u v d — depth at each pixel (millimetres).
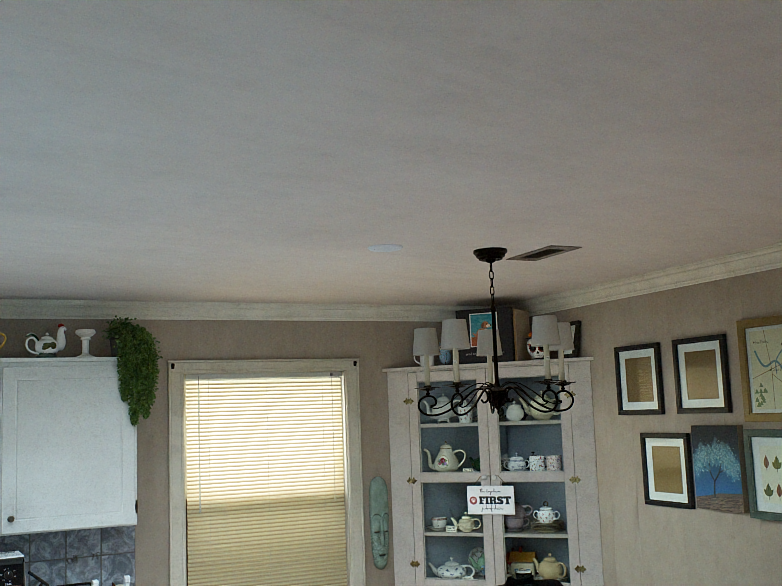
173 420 4741
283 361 5032
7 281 3909
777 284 3738
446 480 5088
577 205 2836
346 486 5119
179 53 1541
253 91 1735
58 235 2994
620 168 2407
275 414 5008
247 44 1514
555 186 2579
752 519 3837
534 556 5114
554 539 5093
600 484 4751
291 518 4973
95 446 4275
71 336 4601
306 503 5013
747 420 3834
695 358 4137
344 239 3248
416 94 1785
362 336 5255
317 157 2197
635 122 2016
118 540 4566
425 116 1921
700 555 4103
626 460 4569
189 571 4713
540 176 2460
